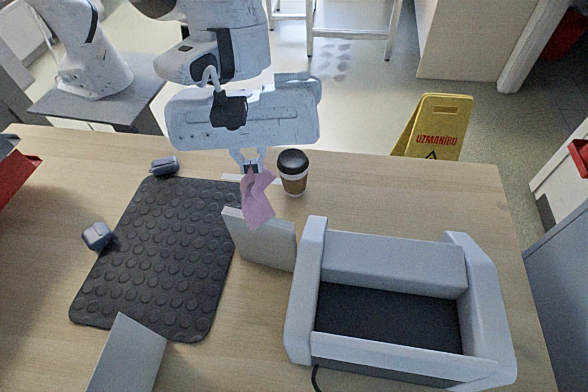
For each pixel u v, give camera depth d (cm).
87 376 51.2
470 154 194.6
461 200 68.0
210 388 49.4
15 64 247.0
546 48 242.5
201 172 76.1
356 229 65.0
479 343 37.9
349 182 72.3
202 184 73.2
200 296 57.6
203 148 42.6
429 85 236.8
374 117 218.5
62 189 74.9
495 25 204.7
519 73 213.7
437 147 148.0
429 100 135.4
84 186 75.1
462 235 51.8
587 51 253.6
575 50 255.2
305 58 265.9
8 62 241.8
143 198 71.6
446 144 146.3
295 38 286.0
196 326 54.6
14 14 258.3
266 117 40.3
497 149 196.0
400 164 74.8
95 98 91.9
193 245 63.9
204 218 67.6
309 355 43.0
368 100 229.6
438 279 42.8
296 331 38.8
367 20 299.7
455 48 220.4
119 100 91.7
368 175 73.2
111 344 39.4
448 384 43.0
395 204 68.2
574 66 242.7
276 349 52.3
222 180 74.3
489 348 36.7
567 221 60.6
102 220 69.1
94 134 85.9
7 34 254.7
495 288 40.8
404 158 75.8
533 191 175.1
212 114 32.8
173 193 72.0
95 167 78.6
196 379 50.2
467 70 231.6
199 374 50.6
